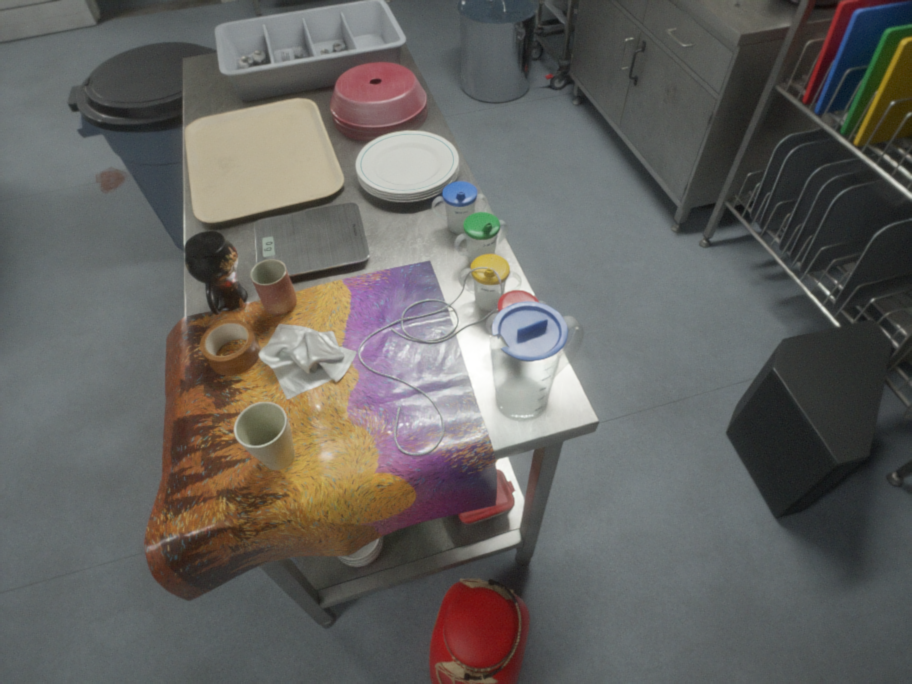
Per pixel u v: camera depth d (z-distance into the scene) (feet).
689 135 7.372
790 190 6.870
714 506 5.917
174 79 6.689
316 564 4.948
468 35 9.847
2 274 8.192
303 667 5.109
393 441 3.226
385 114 4.847
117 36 12.617
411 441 3.217
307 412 3.350
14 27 12.433
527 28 9.720
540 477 3.959
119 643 5.253
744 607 5.327
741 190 7.254
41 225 8.820
